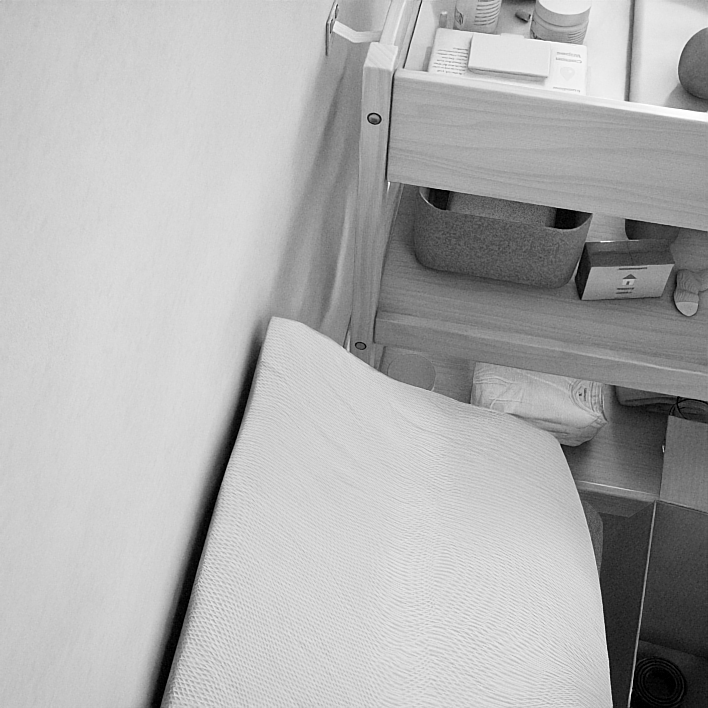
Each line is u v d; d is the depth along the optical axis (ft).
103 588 2.468
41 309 1.825
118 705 2.782
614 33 4.631
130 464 2.512
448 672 3.400
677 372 4.792
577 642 3.613
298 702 3.165
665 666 5.521
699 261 5.246
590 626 3.700
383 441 3.707
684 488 4.769
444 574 3.555
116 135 2.040
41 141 1.707
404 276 5.128
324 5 3.992
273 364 3.620
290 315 4.449
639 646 5.708
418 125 4.011
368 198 4.318
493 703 3.366
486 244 4.916
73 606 2.273
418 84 3.869
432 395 3.910
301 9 3.580
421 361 5.797
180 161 2.490
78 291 1.983
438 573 3.556
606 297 5.051
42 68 1.664
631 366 4.821
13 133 1.603
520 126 3.924
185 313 2.770
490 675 3.410
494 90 3.834
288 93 3.607
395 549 3.530
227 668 3.091
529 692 3.427
